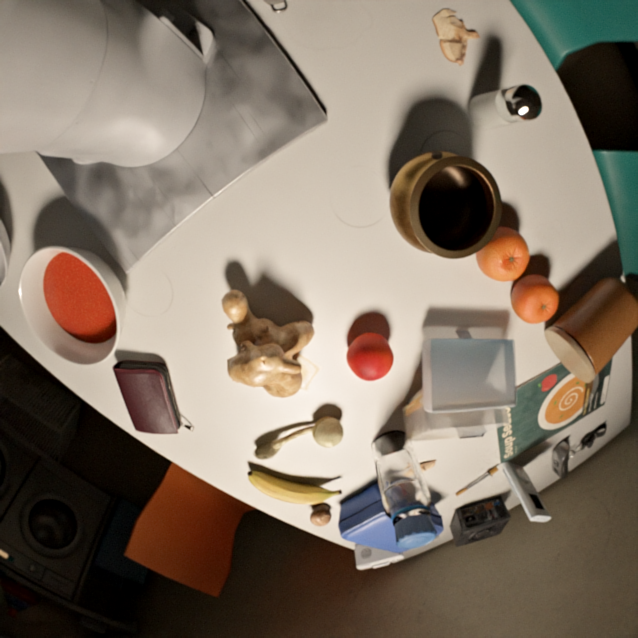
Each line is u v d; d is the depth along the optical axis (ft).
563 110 0.760
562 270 1.093
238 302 1.004
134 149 0.687
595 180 0.884
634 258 1.797
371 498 1.670
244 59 0.690
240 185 0.932
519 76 0.720
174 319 1.166
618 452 1.748
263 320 1.076
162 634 3.704
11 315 1.114
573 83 2.270
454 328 1.224
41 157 0.760
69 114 0.363
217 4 0.586
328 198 0.964
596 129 2.528
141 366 1.209
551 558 1.652
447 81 0.758
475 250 0.808
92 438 5.004
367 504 1.659
